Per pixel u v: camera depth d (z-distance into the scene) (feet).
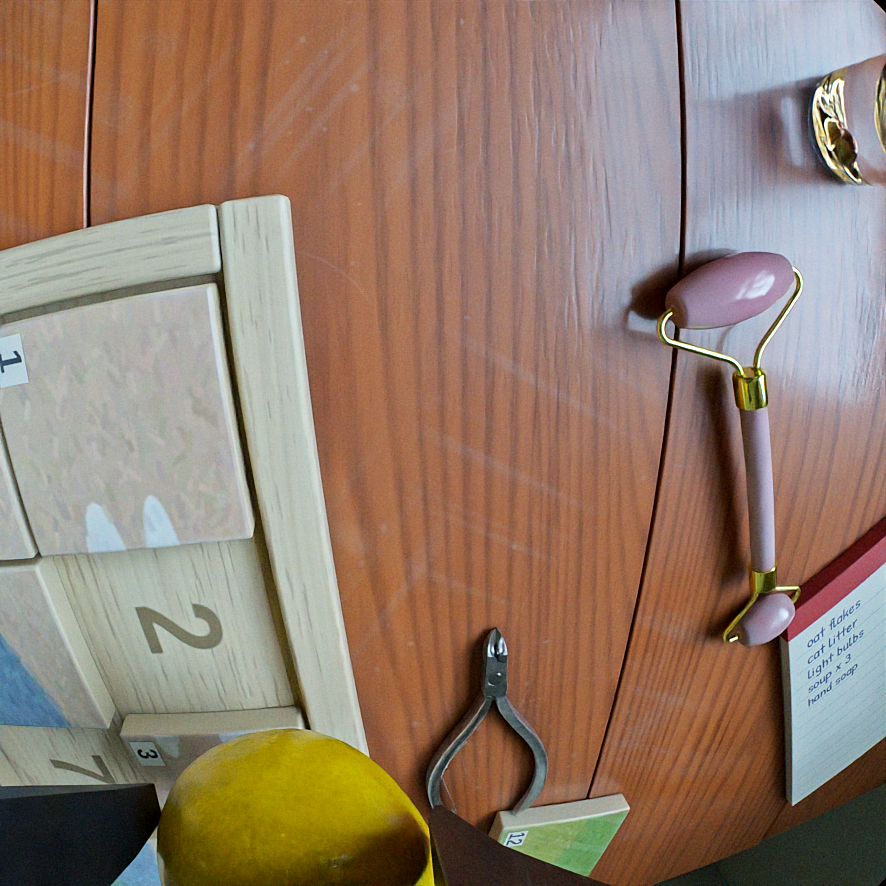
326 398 0.477
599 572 0.583
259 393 0.423
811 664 0.690
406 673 0.583
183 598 0.495
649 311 0.500
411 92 0.406
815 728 0.764
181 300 0.382
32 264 0.357
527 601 0.578
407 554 0.537
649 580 0.600
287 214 0.390
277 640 0.525
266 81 0.384
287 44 0.376
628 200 0.463
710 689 0.690
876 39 0.438
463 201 0.443
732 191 0.474
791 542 0.629
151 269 0.379
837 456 0.602
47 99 0.349
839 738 0.804
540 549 0.560
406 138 0.419
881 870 1.235
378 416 0.489
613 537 0.572
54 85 0.346
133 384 0.394
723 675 0.686
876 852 1.274
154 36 0.351
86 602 0.480
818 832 1.528
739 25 0.418
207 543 0.482
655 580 0.602
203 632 0.510
